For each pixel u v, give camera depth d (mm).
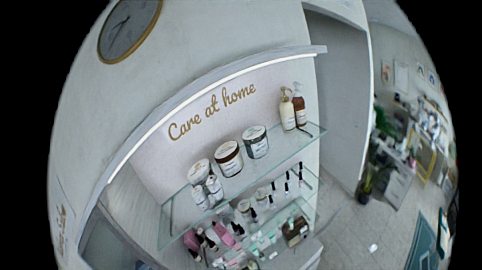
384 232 1320
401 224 1175
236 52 399
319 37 1115
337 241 1646
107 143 284
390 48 961
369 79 847
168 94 365
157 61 282
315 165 933
